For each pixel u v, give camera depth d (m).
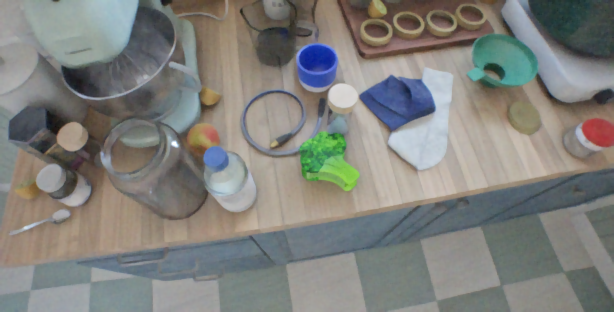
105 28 0.396
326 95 0.677
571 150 0.586
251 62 0.725
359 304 1.319
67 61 0.417
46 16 0.372
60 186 0.539
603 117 0.621
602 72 0.586
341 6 0.768
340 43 0.735
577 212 1.371
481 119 0.635
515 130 0.620
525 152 0.599
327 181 0.599
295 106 0.670
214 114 0.673
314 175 0.593
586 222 1.326
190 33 0.731
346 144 0.582
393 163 0.606
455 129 0.629
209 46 0.754
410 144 0.609
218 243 0.776
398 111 0.633
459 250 1.382
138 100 0.507
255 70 0.715
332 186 0.595
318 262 1.402
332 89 0.553
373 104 0.654
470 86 0.669
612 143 0.535
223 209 0.588
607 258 1.260
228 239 0.727
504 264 1.342
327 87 0.661
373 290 1.339
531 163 0.589
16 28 0.624
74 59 0.416
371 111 0.656
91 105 0.511
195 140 0.587
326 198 0.586
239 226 0.574
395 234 1.061
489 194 0.777
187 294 1.372
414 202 0.580
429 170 0.596
